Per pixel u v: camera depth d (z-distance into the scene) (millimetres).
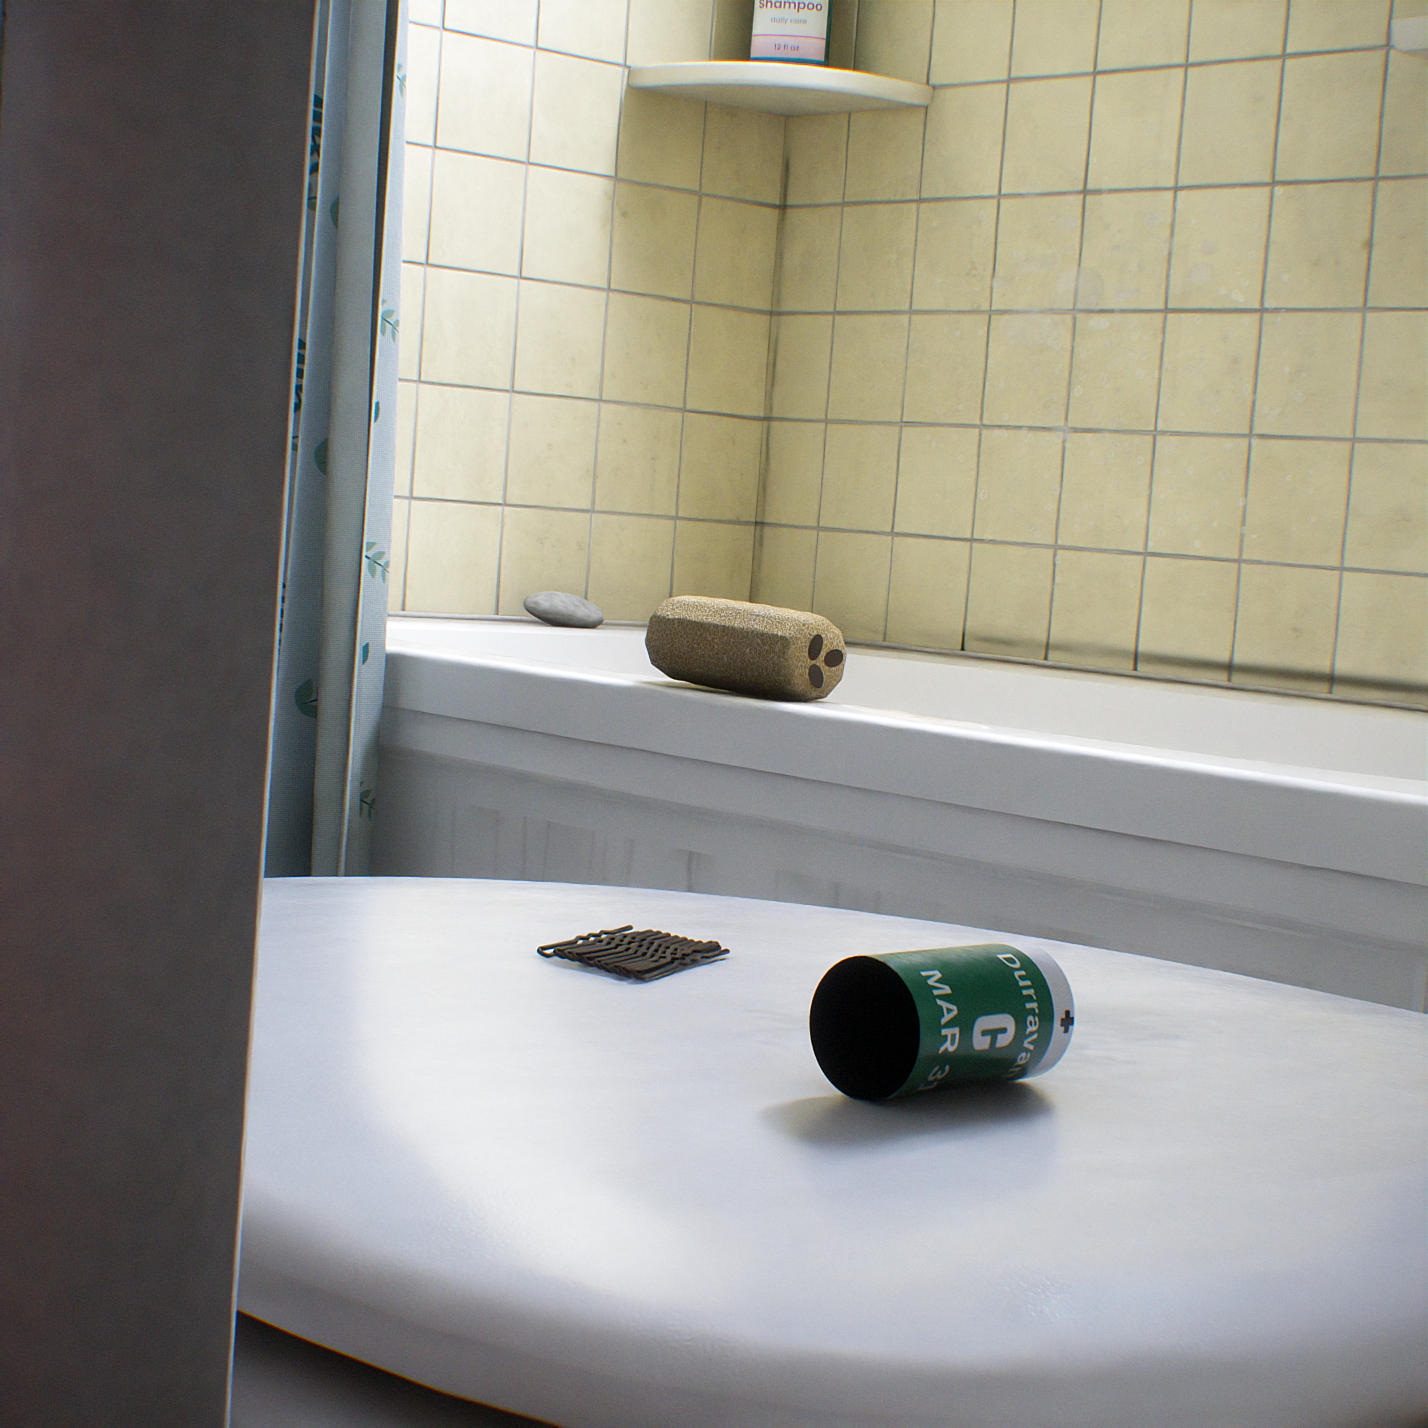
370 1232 424
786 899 1897
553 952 653
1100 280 2697
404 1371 402
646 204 2918
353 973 620
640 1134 484
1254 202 2562
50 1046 172
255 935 180
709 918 749
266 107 172
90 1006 171
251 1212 439
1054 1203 455
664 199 2932
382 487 2162
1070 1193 462
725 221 2988
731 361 3012
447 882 798
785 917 764
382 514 2165
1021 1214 446
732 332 3009
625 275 2909
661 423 2959
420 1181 448
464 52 2755
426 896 752
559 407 2872
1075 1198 459
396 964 635
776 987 642
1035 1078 557
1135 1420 381
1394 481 2445
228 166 170
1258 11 2560
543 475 2867
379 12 2091
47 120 169
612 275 2899
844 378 2958
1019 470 2772
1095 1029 618
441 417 2780
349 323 2104
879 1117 509
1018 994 534
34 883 172
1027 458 2764
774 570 3035
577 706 2038
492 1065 532
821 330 2985
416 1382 408
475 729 2136
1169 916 1652
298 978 610
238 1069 178
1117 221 2682
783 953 694
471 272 2789
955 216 2841
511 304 2821
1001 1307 400
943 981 521
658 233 2932
